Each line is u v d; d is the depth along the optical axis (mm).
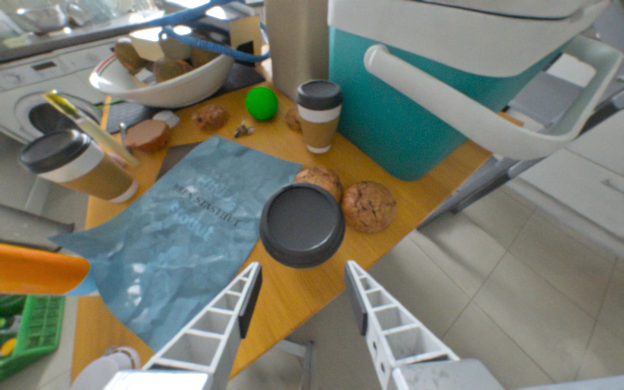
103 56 1072
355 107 257
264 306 177
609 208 874
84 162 192
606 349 726
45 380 716
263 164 290
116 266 184
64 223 1159
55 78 1035
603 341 743
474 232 1084
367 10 167
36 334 776
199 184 264
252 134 339
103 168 212
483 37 113
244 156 303
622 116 726
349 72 231
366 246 210
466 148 304
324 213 125
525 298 862
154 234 220
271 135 336
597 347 732
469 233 1081
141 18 1157
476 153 296
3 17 987
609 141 785
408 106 187
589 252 978
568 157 923
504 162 565
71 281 146
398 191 255
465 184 770
